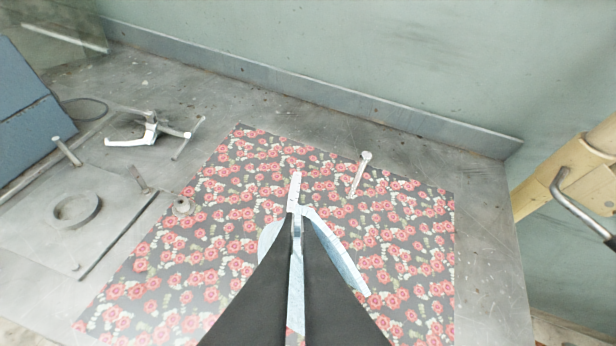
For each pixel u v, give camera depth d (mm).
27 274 421
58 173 525
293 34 672
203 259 463
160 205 518
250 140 648
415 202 589
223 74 799
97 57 786
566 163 557
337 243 147
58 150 556
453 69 610
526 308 476
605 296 1028
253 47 736
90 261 433
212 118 683
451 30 556
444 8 533
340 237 517
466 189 632
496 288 492
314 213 148
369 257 499
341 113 754
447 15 540
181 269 449
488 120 671
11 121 470
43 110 510
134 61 795
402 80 667
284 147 647
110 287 421
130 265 444
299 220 146
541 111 615
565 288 1073
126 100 688
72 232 458
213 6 687
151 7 749
